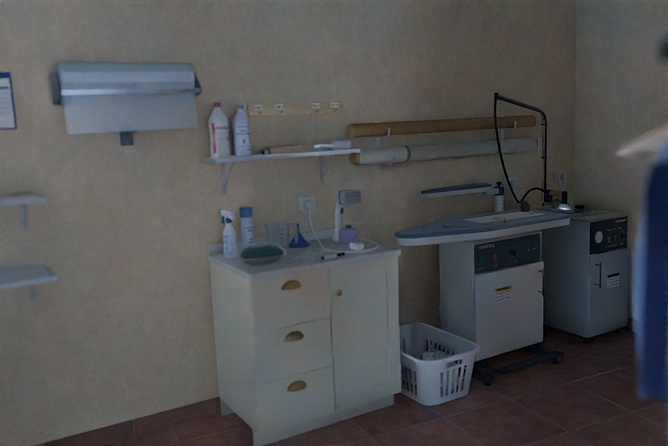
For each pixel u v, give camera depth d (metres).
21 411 2.957
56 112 2.891
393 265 3.277
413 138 3.919
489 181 4.278
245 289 2.936
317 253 3.240
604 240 4.185
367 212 3.808
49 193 2.914
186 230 3.258
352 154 3.631
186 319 3.311
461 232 3.505
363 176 3.765
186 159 3.218
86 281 3.039
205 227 3.308
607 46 4.342
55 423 3.039
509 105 4.293
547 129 4.502
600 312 4.218
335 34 3.567
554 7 4.404
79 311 3.038
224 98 3.283
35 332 2.949
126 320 3.155
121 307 3.136
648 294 1.283
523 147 4.245
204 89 3.224
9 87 2.779
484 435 3.092
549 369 3.845
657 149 4.122
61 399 3.041
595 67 4.440
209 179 3.290
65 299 3.000
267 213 3.478
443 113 4.016
